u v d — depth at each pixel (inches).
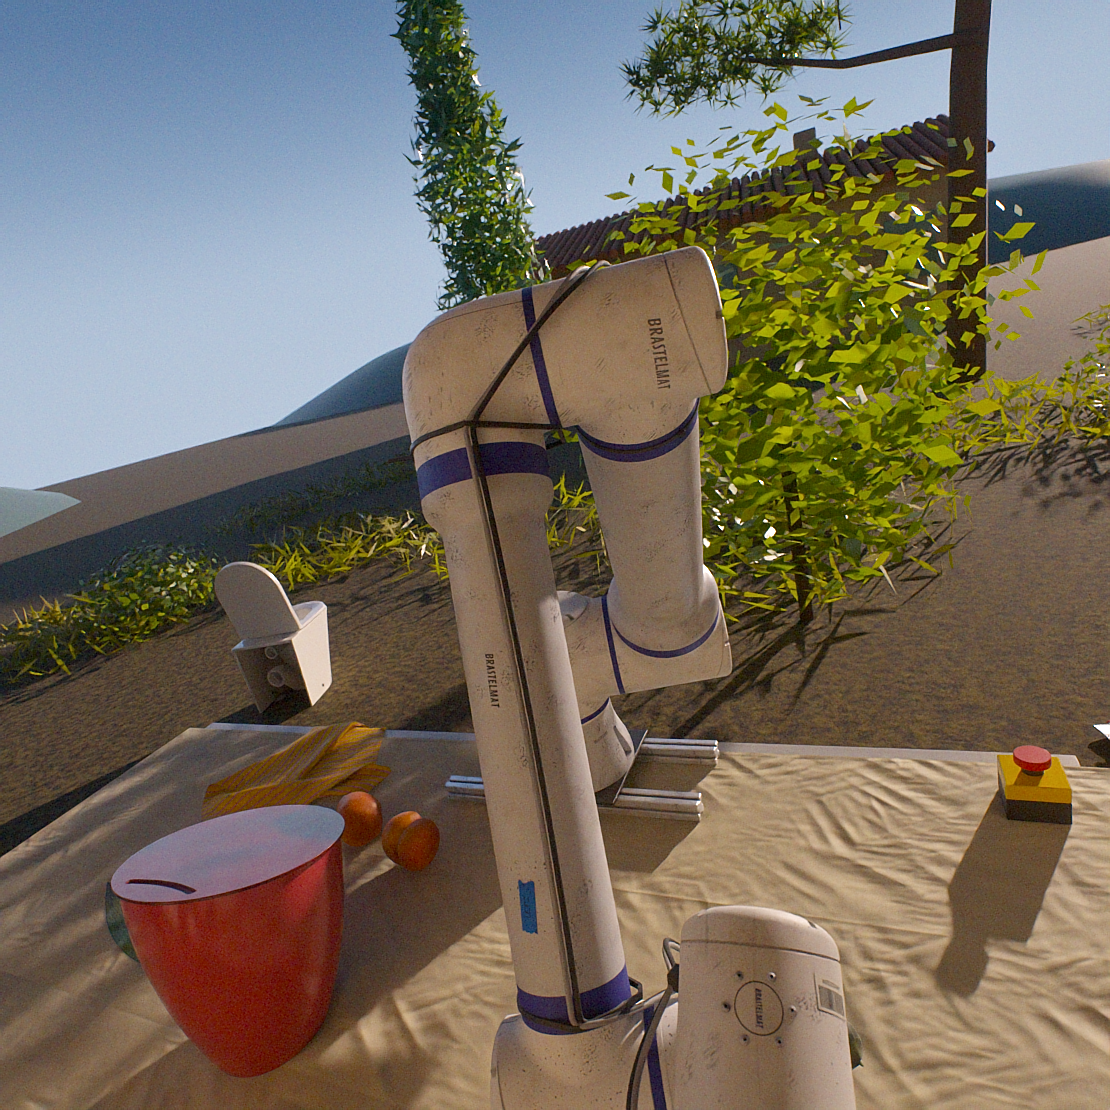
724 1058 15.16
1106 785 36.03
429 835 41.24
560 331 21.04
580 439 26.08
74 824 57.01
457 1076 29.24
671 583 33.03
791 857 36.28
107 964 40.53
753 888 34.95
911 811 37.38
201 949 28.19
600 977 19.79
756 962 16.15
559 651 21.59
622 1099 18.84
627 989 20.54
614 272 21.44
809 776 41.91
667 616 35.94
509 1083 19.59
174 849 33.10
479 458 20.74
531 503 21.87
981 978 28.11
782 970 15.99
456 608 22.09
